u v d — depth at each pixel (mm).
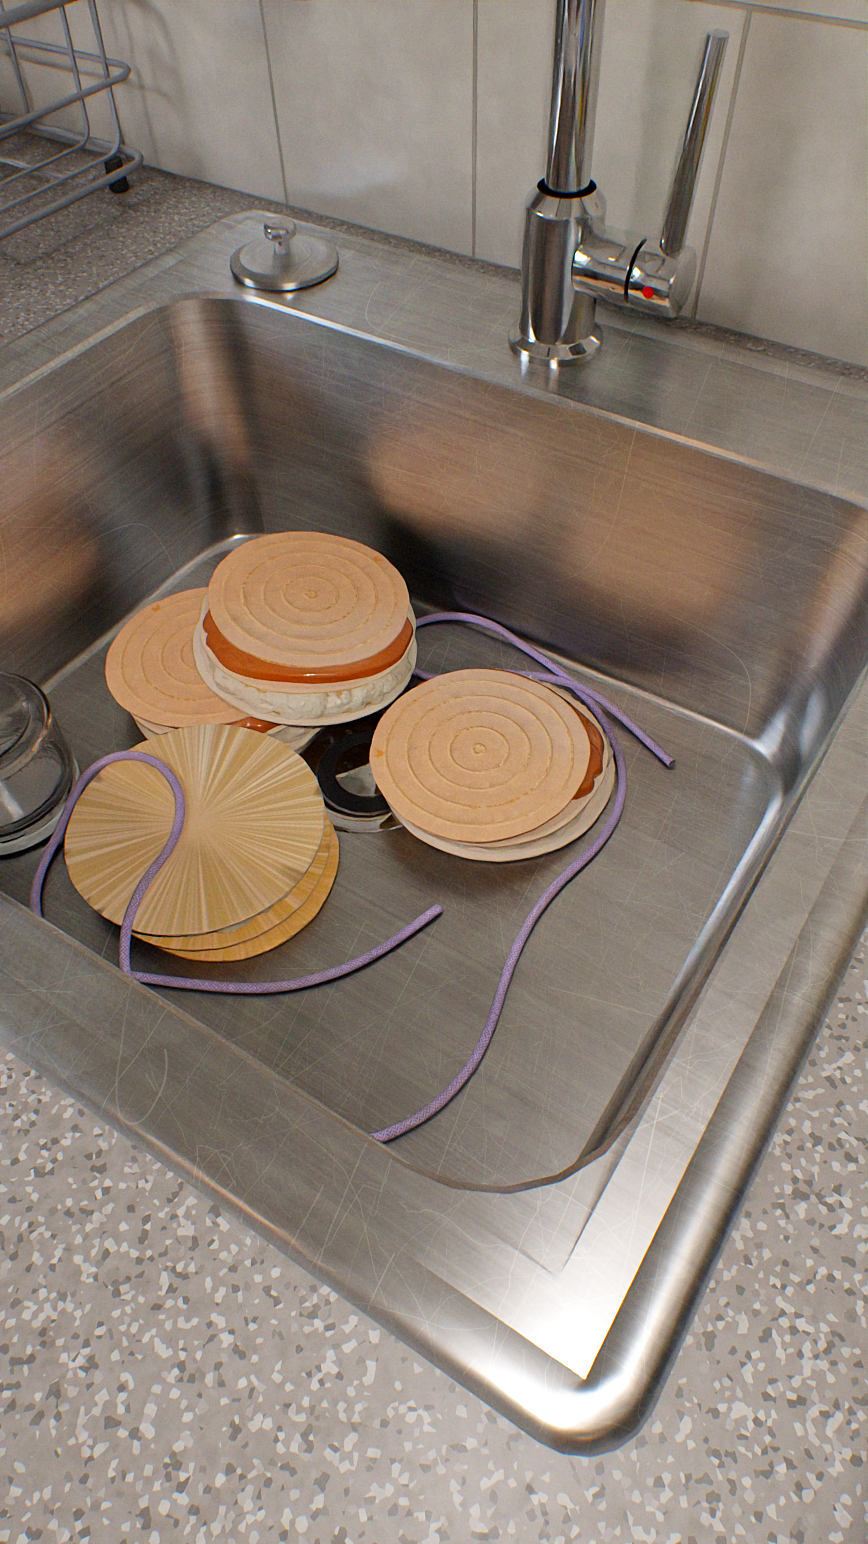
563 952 524
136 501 655
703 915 536
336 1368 262
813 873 349
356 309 596
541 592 629
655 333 572
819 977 323
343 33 584
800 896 344
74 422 591
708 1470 247
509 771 561
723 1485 245
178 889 519
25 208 695
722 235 544
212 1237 282
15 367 563
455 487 613
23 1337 267
